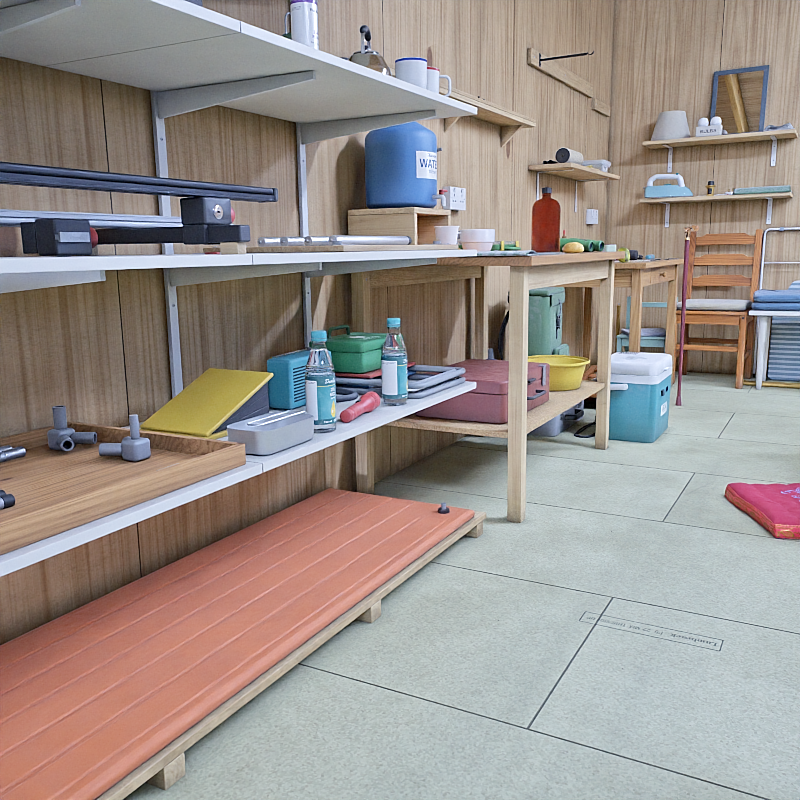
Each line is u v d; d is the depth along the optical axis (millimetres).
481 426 2499
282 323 2331
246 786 1267
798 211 4821
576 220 4779
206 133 2002
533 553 2199
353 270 2313
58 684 1409
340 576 1845
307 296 2406
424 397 2113
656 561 2133
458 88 3238
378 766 1309
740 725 1409
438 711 1460
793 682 1544
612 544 2257
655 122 5117
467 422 2559
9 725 1292
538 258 2301
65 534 1127
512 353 2359
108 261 1139
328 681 1566
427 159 2494
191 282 1880
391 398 1996
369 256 1762
